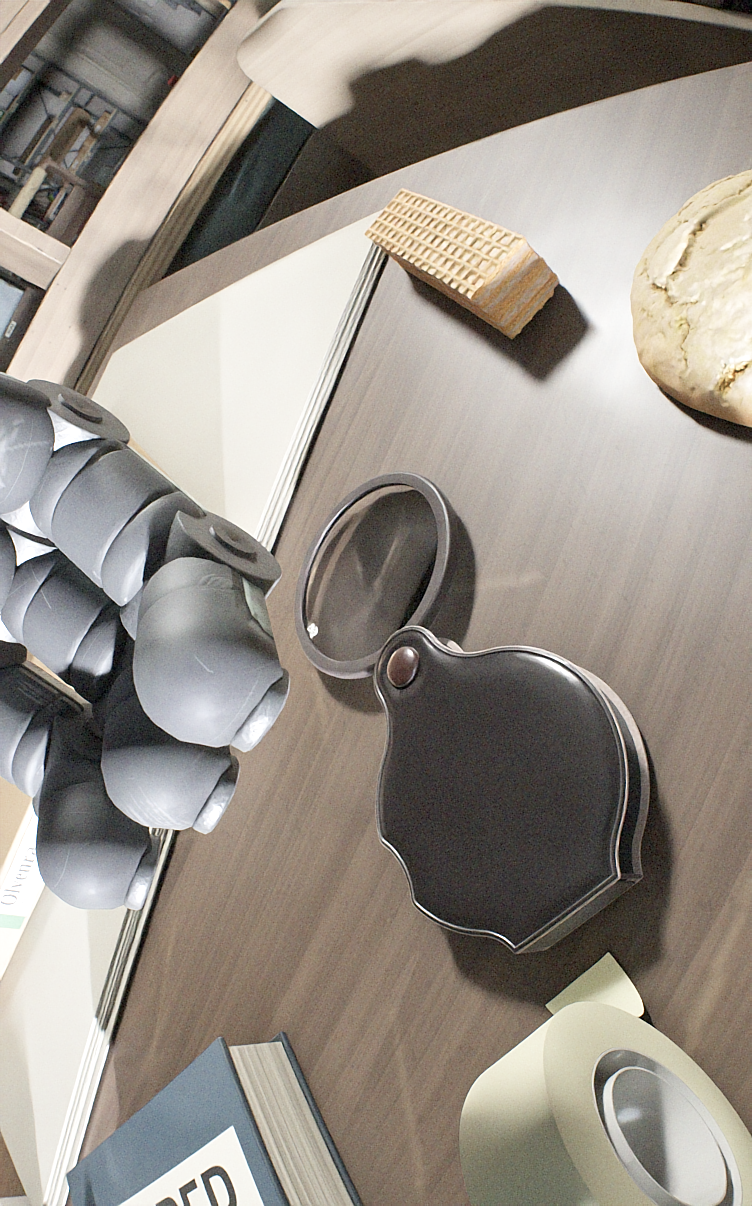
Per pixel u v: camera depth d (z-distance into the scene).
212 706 0.057
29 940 0.311
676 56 0.288
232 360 0.348
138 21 3.397
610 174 0.197
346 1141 0.150
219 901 0.221
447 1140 0.132
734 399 0.134
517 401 0.197
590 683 0.135
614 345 0.176
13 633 0.086
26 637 0.084
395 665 0.175
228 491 0.296
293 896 0.196
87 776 0.077
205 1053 0.165
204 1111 0.157
